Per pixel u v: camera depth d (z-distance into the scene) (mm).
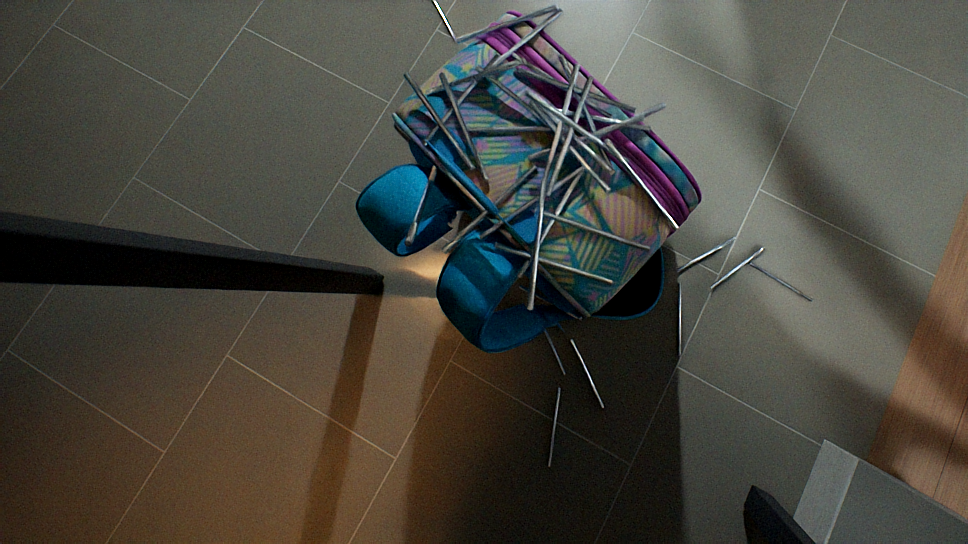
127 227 871
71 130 911
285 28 950
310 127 907
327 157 894
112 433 800
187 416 804
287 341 827
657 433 791
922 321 823
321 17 954
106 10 962
